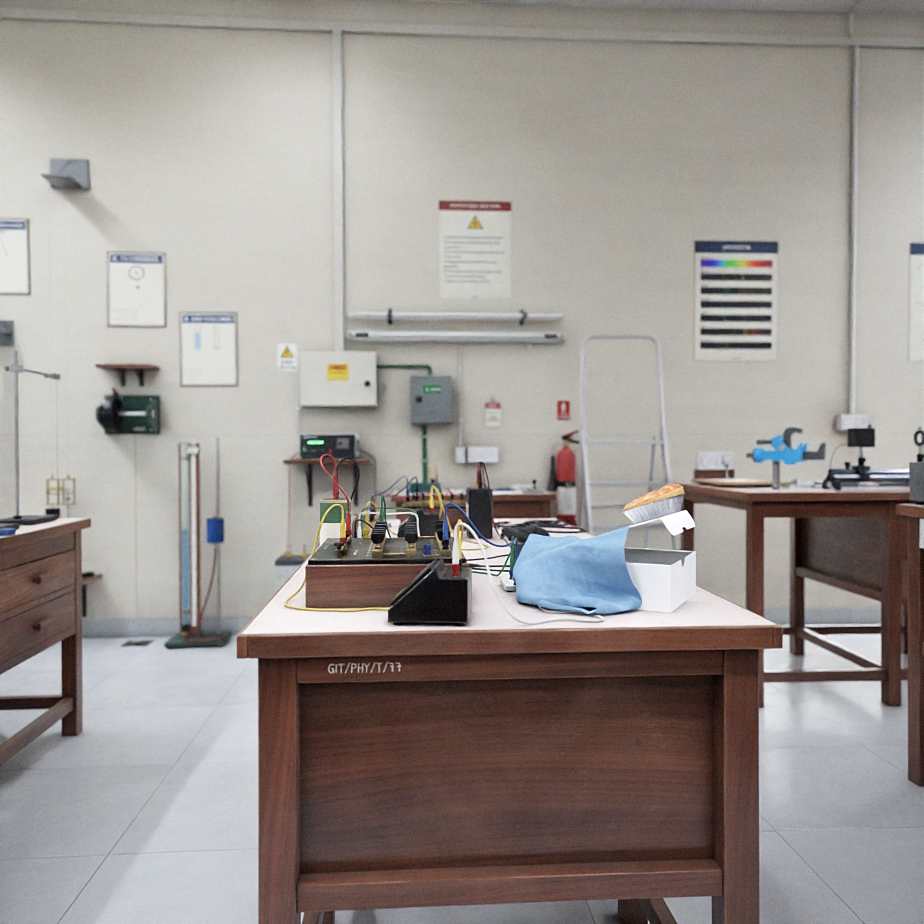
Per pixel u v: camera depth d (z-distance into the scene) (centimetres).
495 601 138.3
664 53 468.9
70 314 448.9
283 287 456.4
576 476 469.5
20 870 204.9
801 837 220.6
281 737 117.4
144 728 306.4
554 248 466.5
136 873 202.8
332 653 115.2
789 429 340.1
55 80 446.4
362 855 122.5
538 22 463.7
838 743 289.9
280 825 117.6
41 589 270.2
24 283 446.5
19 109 445.4
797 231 476.0
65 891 195.1
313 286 457.6
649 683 125.1
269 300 456.0
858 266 478.8
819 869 204.2
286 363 457.0
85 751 283.9
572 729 124.4
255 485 457.2
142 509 453.2
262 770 117.3
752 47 472.3
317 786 121.9
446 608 118.9
